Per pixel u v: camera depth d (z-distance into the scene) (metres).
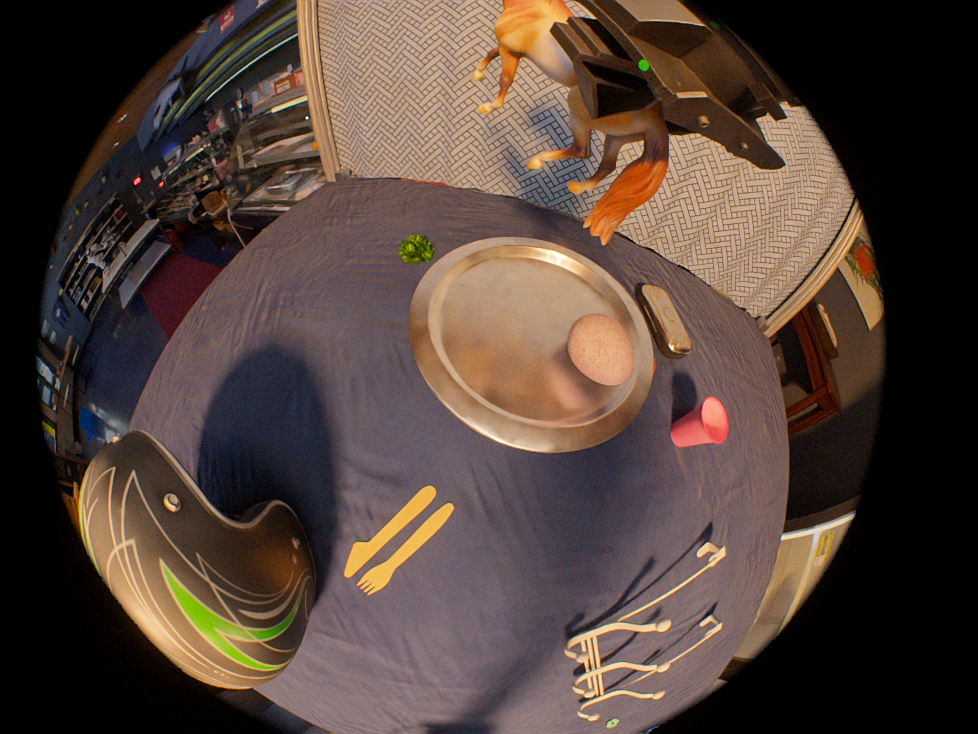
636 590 0.189
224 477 0.241
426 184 0.630
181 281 1.669
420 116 0.464
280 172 1.262
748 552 0.161
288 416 0.300
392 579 0.211
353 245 0.478
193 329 0.364
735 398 0.332
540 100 0.356
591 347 0.197
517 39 0.068
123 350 1.187
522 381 0.231
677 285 0.480
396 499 0.261
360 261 0.452
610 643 0.146
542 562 0.226
